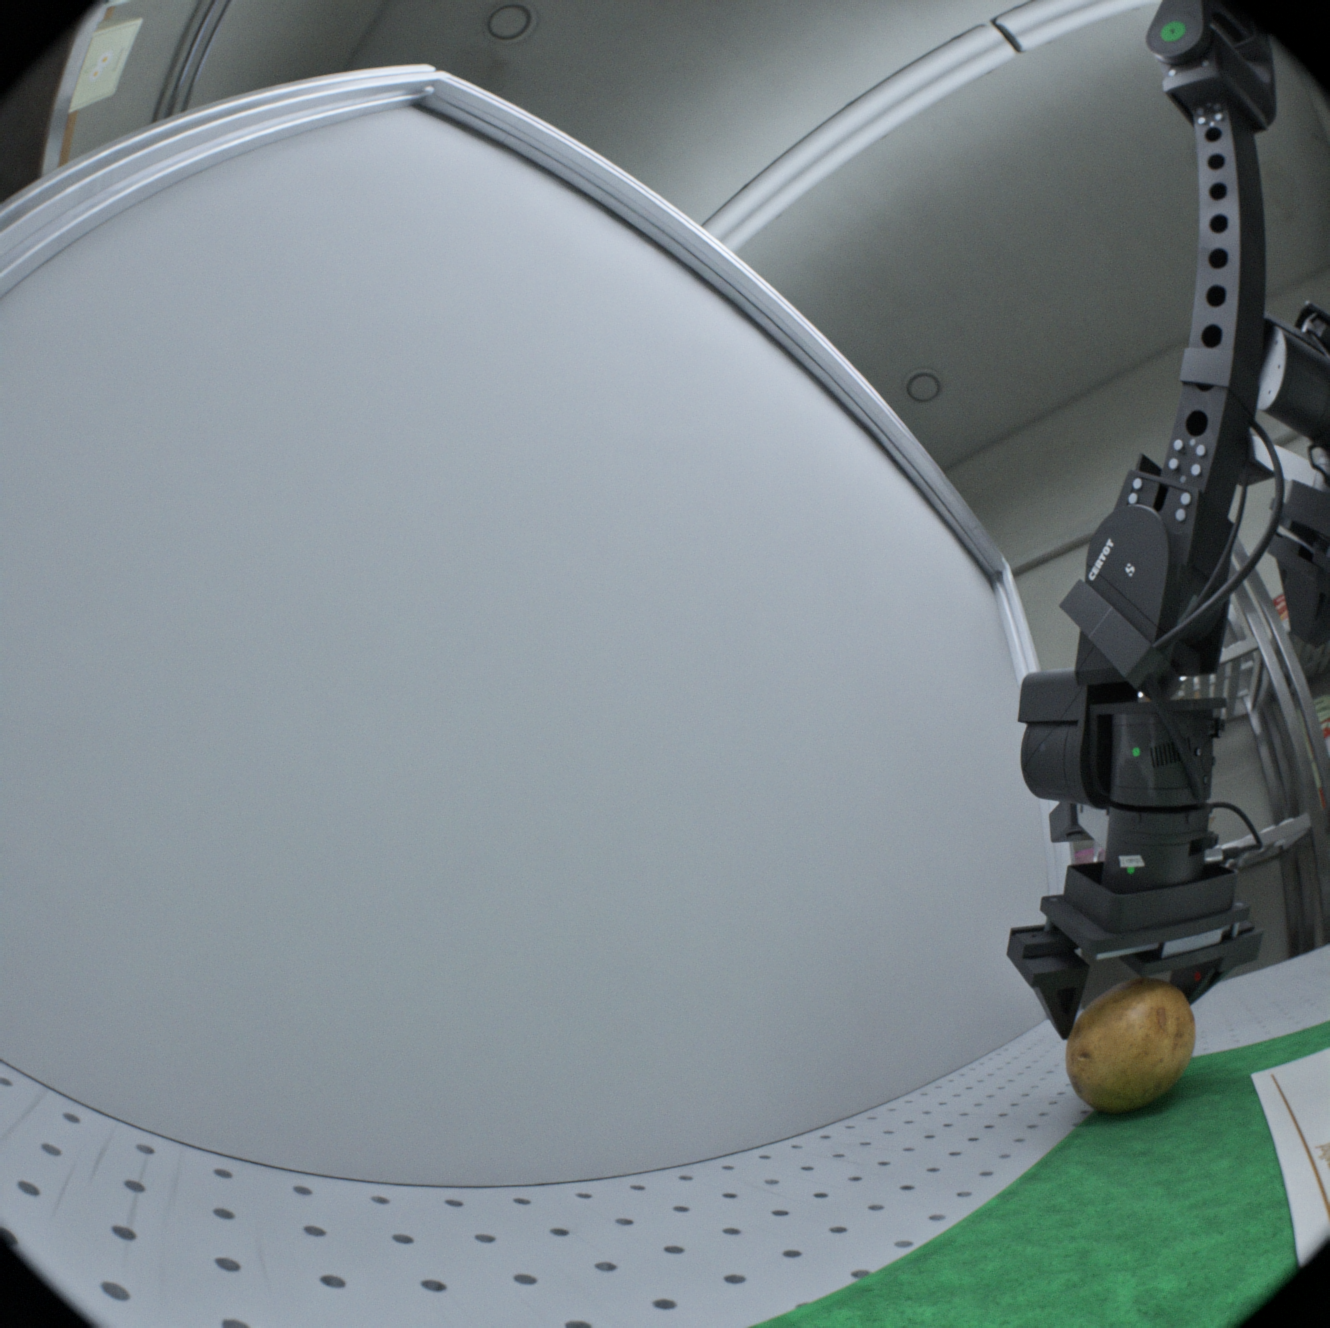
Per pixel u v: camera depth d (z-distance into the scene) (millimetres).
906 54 824
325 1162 98
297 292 194
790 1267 85
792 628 365
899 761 407
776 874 274
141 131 88
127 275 125
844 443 600
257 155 186
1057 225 1217
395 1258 66
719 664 302
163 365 140
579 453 288
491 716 204
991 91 847
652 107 1156
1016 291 1524
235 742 137
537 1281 72
